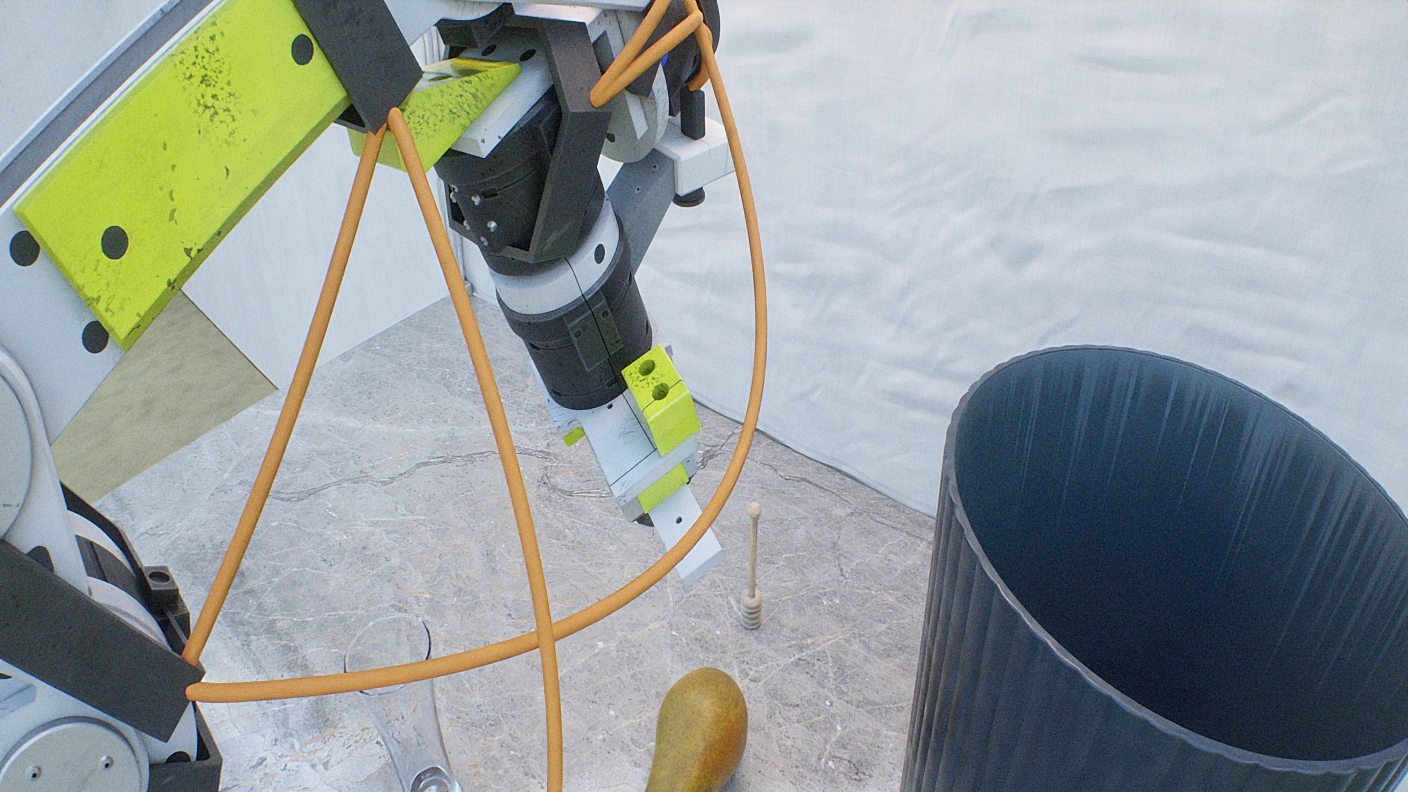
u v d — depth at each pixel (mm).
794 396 872
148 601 197
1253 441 382
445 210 1159
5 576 133
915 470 799
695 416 310
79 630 150
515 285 295
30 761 144
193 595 697
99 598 168
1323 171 462
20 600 136
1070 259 620
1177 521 430
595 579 737
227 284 2578
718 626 693
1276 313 519
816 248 782
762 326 279
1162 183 547
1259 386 545
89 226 139
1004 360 694
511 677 644
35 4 2471
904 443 796
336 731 589
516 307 301
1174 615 446
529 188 264
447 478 856
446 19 216
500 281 299
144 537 760
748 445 270
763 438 918
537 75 249
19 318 134
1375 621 301
